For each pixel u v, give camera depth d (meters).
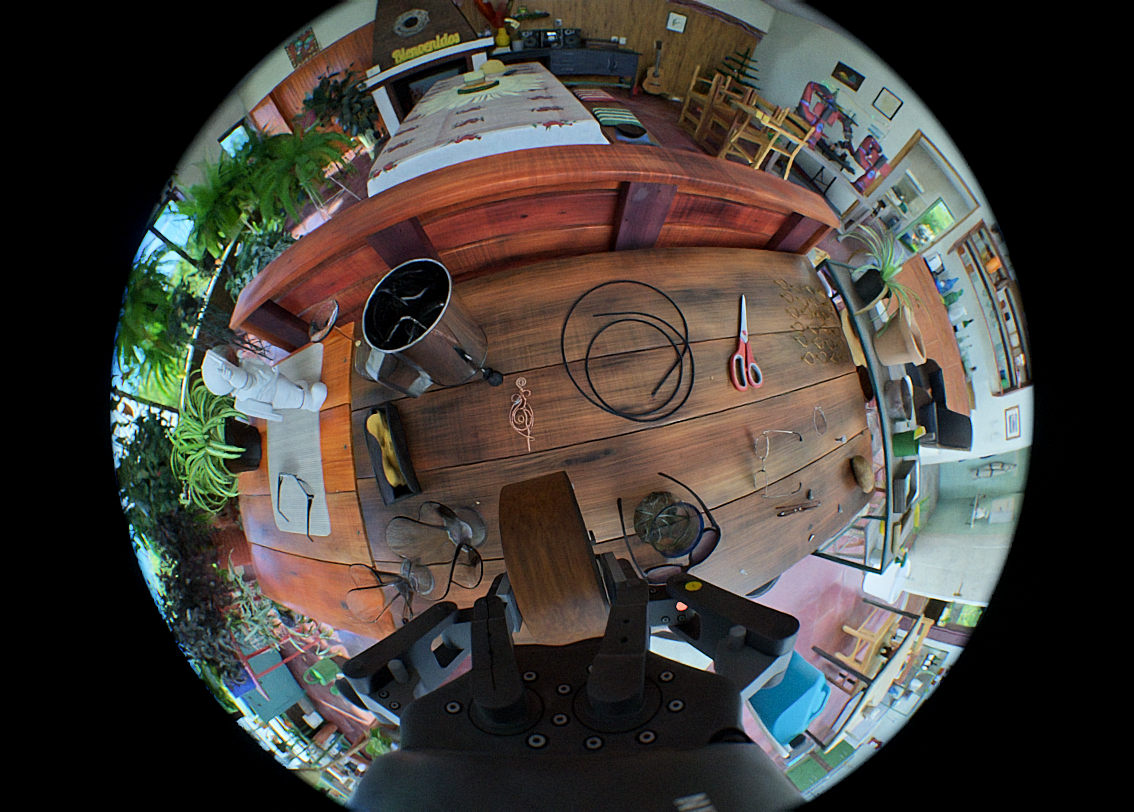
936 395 0.533
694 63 1.401
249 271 0.570
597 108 1.051
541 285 0.450
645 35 1.036
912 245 2.401
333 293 0.467
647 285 0.452
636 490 0.389
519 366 0.421
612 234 0.541
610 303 0.446
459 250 0.505
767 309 0.460
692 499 0.387
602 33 1.072
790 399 0.423
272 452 0.365
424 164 0.579
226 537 0.543
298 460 0.367
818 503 0.383
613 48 1.215
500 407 0.408
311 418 0.386
